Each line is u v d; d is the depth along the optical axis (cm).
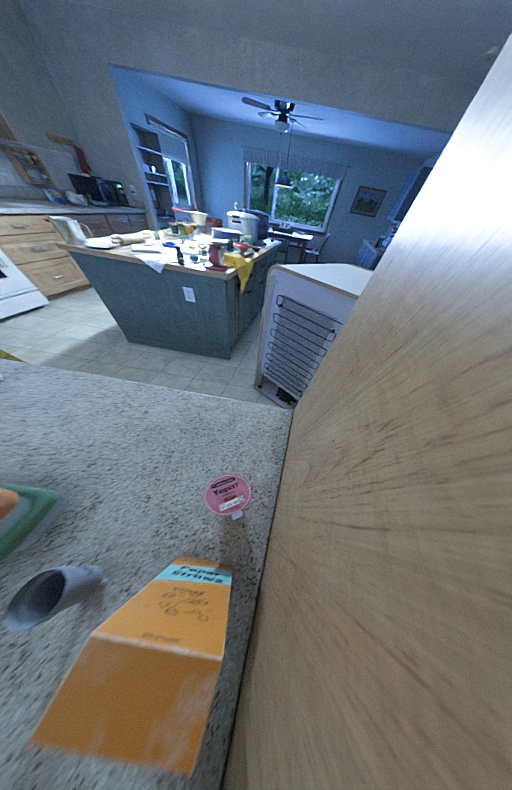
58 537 26.5
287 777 9.1
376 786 5.4
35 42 194.9
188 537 28.4
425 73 180.1
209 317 154.6
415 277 11.8
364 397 13.5
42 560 24.8
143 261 121.6
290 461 32.6
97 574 22.2
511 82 8.9
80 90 215.8
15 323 190.9
